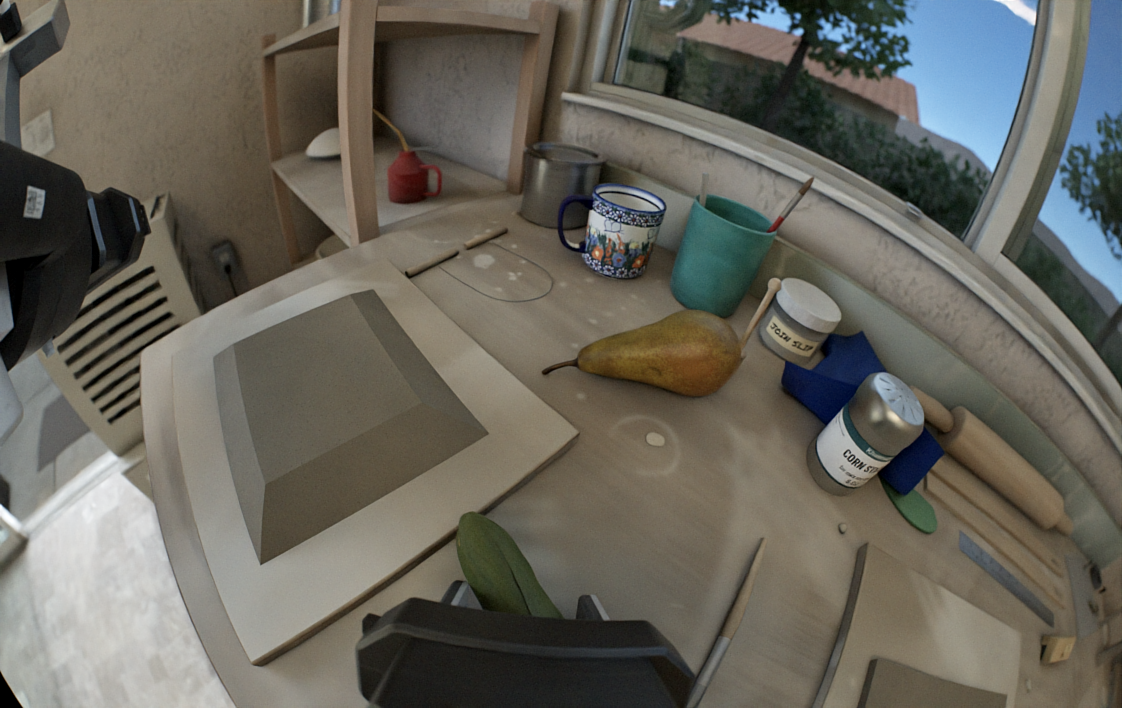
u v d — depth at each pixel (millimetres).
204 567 130
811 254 447
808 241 442
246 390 200
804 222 434
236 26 506
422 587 174
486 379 287
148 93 396
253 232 937
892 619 160
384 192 614
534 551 206
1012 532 210
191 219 718
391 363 249
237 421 188
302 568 150
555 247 493
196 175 669
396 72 813
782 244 435
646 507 241
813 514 246
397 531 185
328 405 211
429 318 328
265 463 168
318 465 182
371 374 238
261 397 200
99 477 570
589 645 97
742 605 181
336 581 152
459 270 417
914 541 224
